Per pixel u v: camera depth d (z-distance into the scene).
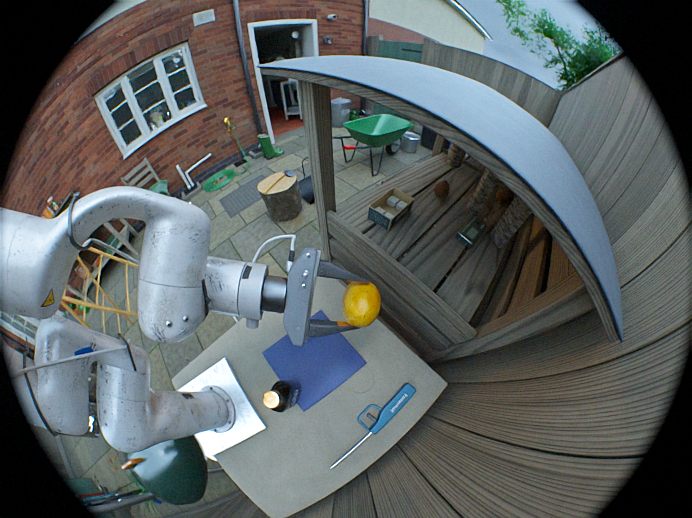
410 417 0.355
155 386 0.953
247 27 0.973
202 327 1.264
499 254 0.485
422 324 0.503
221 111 1.769
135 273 1.504
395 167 2.290
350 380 0.405
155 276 0.117
